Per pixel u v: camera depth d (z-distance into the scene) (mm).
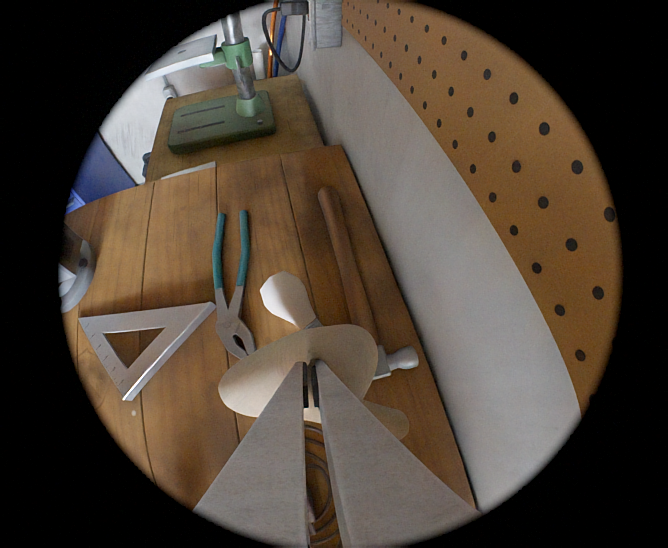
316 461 279
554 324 119
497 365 207
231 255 395
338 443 52
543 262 120
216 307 345
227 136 633
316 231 419
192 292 365
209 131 633
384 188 374
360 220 432
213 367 321
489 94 123
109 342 321
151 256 389
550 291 119
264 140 664
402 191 317
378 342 325
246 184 460
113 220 420
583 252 96
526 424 178
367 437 54
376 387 319
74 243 331
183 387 308
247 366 170
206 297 363
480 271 206
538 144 105
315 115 791
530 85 96
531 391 170
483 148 141
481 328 221
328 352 134
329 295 371
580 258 98
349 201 449
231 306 346
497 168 135
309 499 243
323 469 272
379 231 442
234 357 328
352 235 418
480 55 117
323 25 345
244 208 436
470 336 241
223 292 360
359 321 332
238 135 640
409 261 346
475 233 202
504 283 181
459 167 167
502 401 206
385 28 200
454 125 160
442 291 277
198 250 397
